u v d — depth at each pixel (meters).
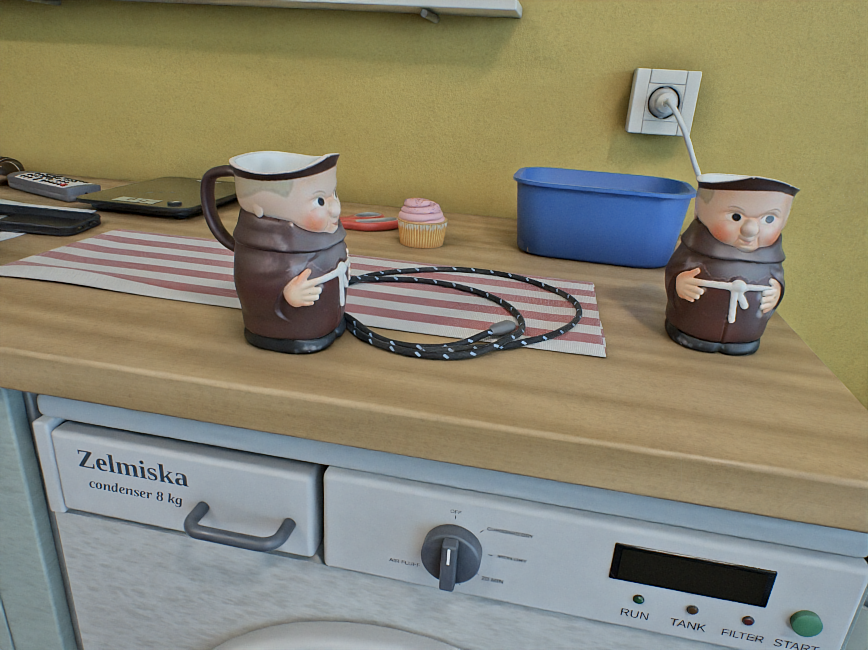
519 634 0.455
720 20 0.798
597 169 0.893
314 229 0.415
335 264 0.433
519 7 0.793
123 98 1.003
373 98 0.922
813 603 0.390
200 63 0.957
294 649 0.473
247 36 0.927
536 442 0.367
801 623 0.391
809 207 0.854
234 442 0.446
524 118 0.889
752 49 0.802
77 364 0.418
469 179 0.936
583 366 0.454
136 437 0.470
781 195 0.445
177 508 0.473
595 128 0.874
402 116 0.923
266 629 0.499
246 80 0.951
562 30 0.839
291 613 0.497
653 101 0.802
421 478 0.424
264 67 0.939
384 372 0.426
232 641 0.510
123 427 0.464
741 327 0.477
